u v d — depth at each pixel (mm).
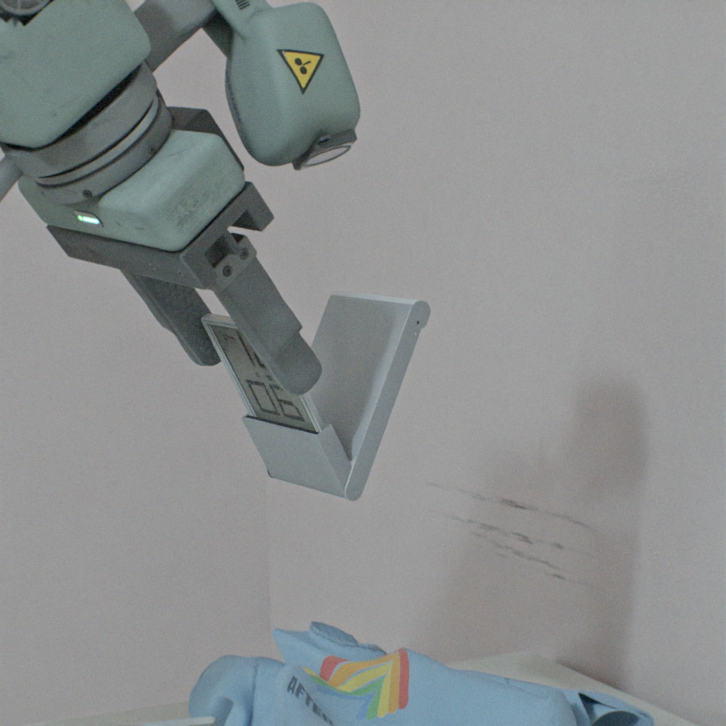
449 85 1214
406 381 1328
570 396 1064
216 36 661
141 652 1664
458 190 1210
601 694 807
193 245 607
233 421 1695
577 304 1048
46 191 621
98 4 581
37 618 1619
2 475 1599
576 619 1074
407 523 1344
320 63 630
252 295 644
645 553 986
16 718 1614
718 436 904
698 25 898
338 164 1447
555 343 1079
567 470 1074
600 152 1008
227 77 670
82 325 1625
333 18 1437
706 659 929
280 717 830
